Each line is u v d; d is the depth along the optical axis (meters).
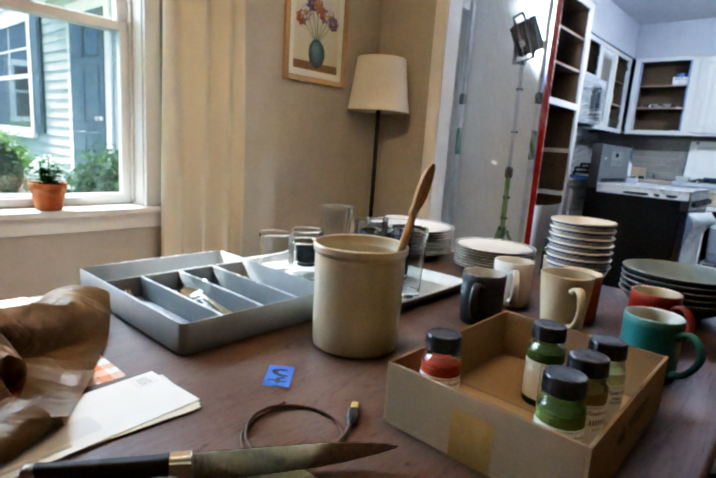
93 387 0.626
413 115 2.790
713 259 4.923
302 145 2.604
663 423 0.635
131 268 1.040
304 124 2.590
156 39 1.946
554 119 3.841
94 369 0.671
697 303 0.993
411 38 2.754
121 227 1.972
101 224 1.914
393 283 0.753
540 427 0.463
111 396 0.600
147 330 0.789
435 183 2.770
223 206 2.170
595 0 3.521
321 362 0.739
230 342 0.785
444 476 0.501
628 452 0.559
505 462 0.491
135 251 2.045
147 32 1.917
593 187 3.720
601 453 0.462
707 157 5.254
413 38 2.745
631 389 0.684
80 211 1.819
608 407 0.582
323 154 2.725
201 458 0.462
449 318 0.972
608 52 4.866
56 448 0.498
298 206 2.656
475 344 0.733
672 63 5.336
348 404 0.625
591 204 3.740
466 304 0.942
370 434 0.564
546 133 3.890
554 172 3.876
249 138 2.356
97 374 0.658
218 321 0.760
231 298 0.897
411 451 0.538
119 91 1.982
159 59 1.967
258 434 0.550
